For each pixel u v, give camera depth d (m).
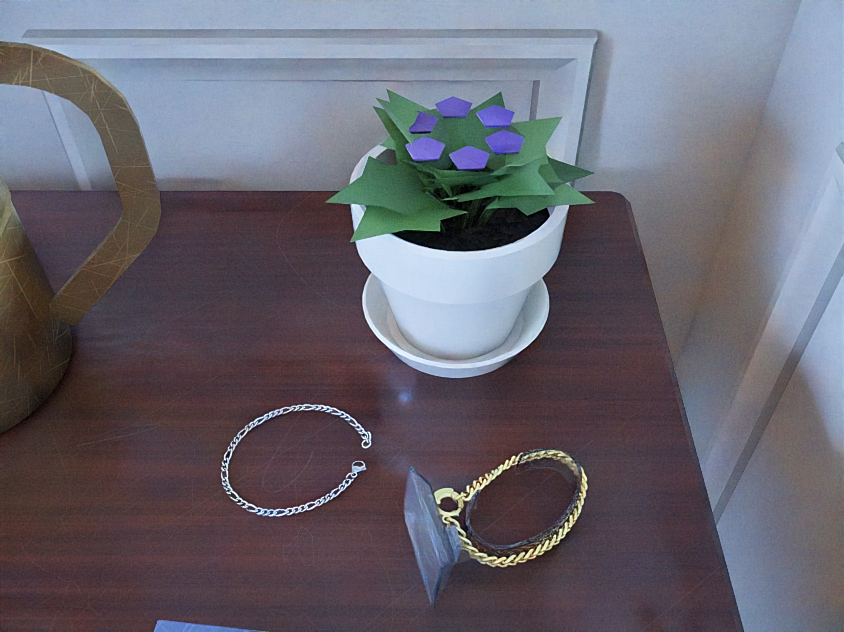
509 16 0.539
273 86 0.578
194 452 0.424
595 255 0.528
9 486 0.411
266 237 0.541
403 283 0.400
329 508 0.402
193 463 0.420
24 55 0.342
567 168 0.416
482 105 0.435
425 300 0.413
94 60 0.548
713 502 0.673
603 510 0.400
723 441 0.632
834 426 0.486
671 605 0.367
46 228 0.548
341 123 0.599
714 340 0.691
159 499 0.405
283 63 0.550
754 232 0.606
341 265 0.522
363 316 0.491
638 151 0.616
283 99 0.585
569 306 0.496
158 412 0.442
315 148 0.615
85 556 0.384
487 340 0.449
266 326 0.486
